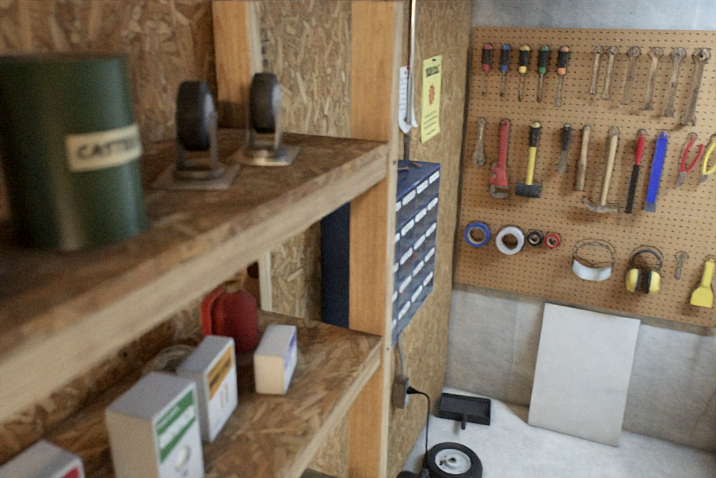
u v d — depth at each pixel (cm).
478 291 282.4
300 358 88.5
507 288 273.5
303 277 132.9
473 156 257.8
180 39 84.4
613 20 224.9
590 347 264.1
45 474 49.0
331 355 89.4
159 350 90.0
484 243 267.1
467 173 263.9
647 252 239.2
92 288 37.2
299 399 78.9
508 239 266.0
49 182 41.6
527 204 257.6
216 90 93.8
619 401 261.6
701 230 233.4
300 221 62.8
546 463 254.1
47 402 71.9
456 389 304.6
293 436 71.9
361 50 81.8
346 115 141.9
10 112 40.1
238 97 92.1
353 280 94.3
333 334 95.4
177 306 45.6
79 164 41.7
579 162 241.0
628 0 220.9
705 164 222.7
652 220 239.4
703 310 242.4
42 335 33.9
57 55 47.4
